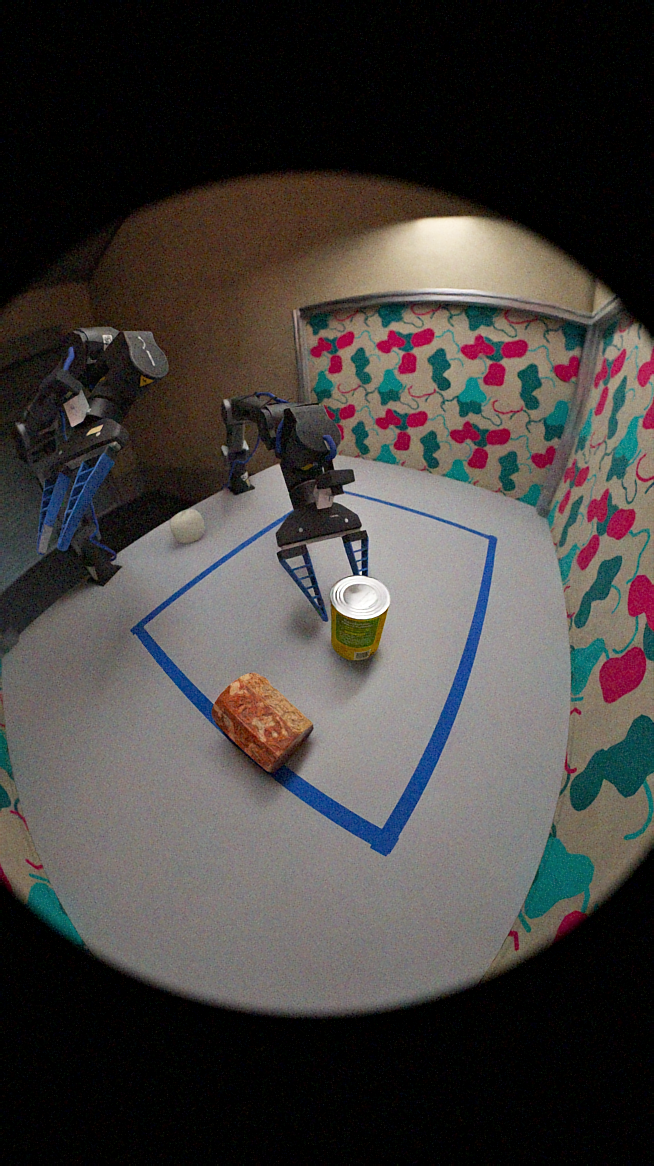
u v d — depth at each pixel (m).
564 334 0.287
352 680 0.333
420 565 0.492
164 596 0.478
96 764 0.240
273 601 0.448
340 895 0.149
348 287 0.648
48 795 0.188
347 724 0.291
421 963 0.077
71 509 0.177
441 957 0.077
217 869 0.168
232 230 0.512
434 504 0.686
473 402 0.615
